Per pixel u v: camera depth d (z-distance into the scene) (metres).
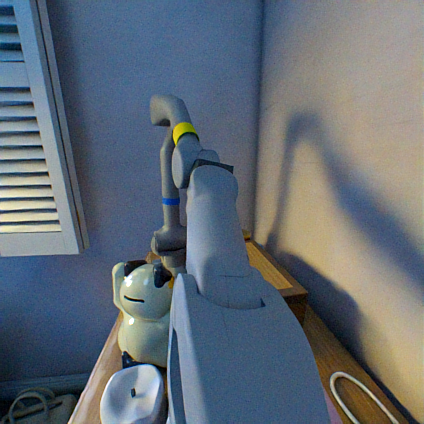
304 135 0.453
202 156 0.283
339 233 0.356
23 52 0.459
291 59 0.491
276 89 0.583
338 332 0.365
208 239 0.171
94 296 0.865
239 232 0.189
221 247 0.163
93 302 0.873
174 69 0.669
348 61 0.317
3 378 0.927
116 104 0.676
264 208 0.726
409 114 0.232
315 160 0.417
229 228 0.182
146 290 0.268
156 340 0.278
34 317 0.858
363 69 0.290
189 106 0.707
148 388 0.216
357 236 0.316
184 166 0.268
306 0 0.417
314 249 0.433
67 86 0.644
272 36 0.590
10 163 0.536
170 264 0.537
